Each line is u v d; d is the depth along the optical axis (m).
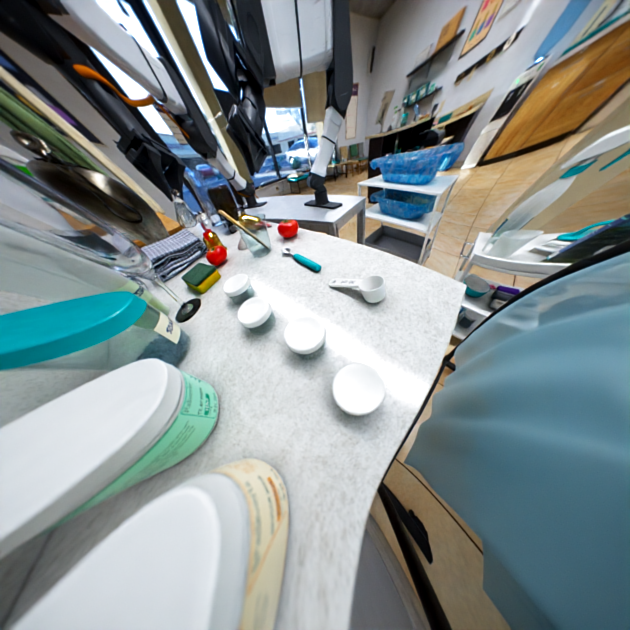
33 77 2.000
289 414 0.177
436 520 0.620
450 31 3.783
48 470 0.104
